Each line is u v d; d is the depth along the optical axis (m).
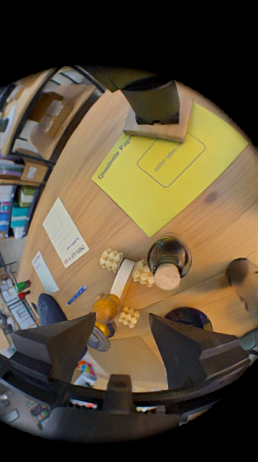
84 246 0.229
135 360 0.236
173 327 0.062
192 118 0.065
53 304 0.353
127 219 0.166
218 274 0.110
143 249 0.164
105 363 0.327
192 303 0.137
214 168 0.080
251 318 0.077
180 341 0.050
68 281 0.297
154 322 0.090
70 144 0.181
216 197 0.091
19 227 1.950
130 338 0.225
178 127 0.075
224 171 0.075
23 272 0.514
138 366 0.237
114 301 0.146
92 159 0.167
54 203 0.249
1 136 0.730
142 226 0.153
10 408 1.237
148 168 0.125
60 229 0.259
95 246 0.214
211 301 0.119
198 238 0.117
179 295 0.147
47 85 0.908
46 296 0.359
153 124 0.089
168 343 0.063
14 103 0.510
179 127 0.075
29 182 1.374
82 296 0.280
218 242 0.103
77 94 0.618
